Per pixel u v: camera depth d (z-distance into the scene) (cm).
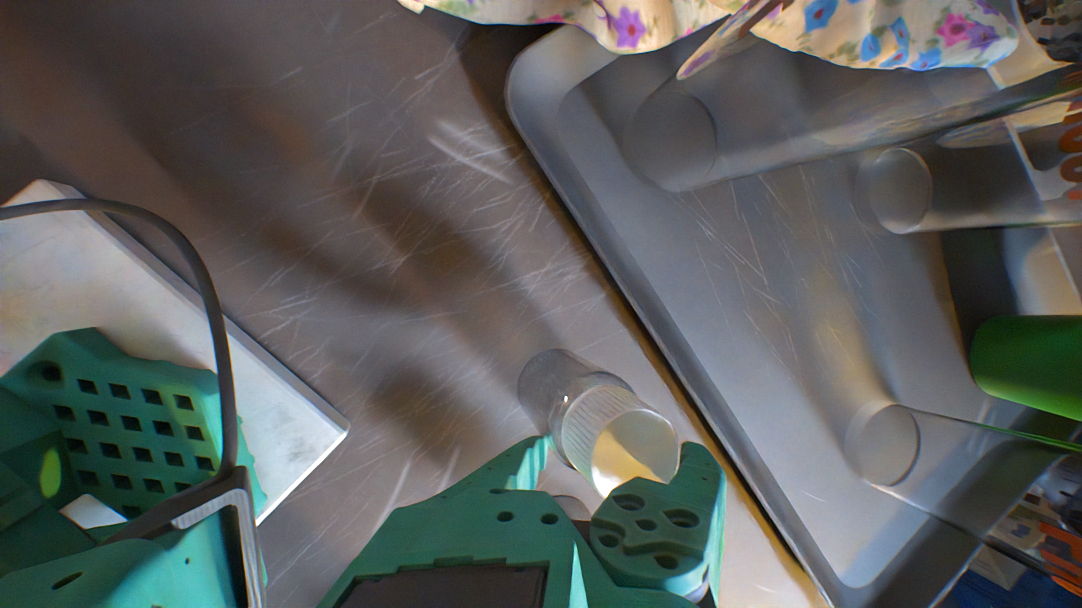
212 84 17.1
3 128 15.5
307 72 18.0
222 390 12.8
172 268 17.0
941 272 27.2
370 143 18.7
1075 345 23.3
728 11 21.2
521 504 8.2
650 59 21.5
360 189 18.7
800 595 25.6
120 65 16.4
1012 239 28.1
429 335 19.6
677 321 22.4
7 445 12.0
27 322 14.7
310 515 18.6
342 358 18.7
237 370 16.3
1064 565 16.6
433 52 19.3
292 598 18.5
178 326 15.8
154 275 15.6
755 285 23.6
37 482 12.5
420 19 19.1
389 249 19.1
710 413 21.4
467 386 20.1
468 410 20.2
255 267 17.7
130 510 14.4
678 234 22.3
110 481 14.0
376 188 18.8
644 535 7.2
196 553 10.9
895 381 26.5
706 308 22.9
